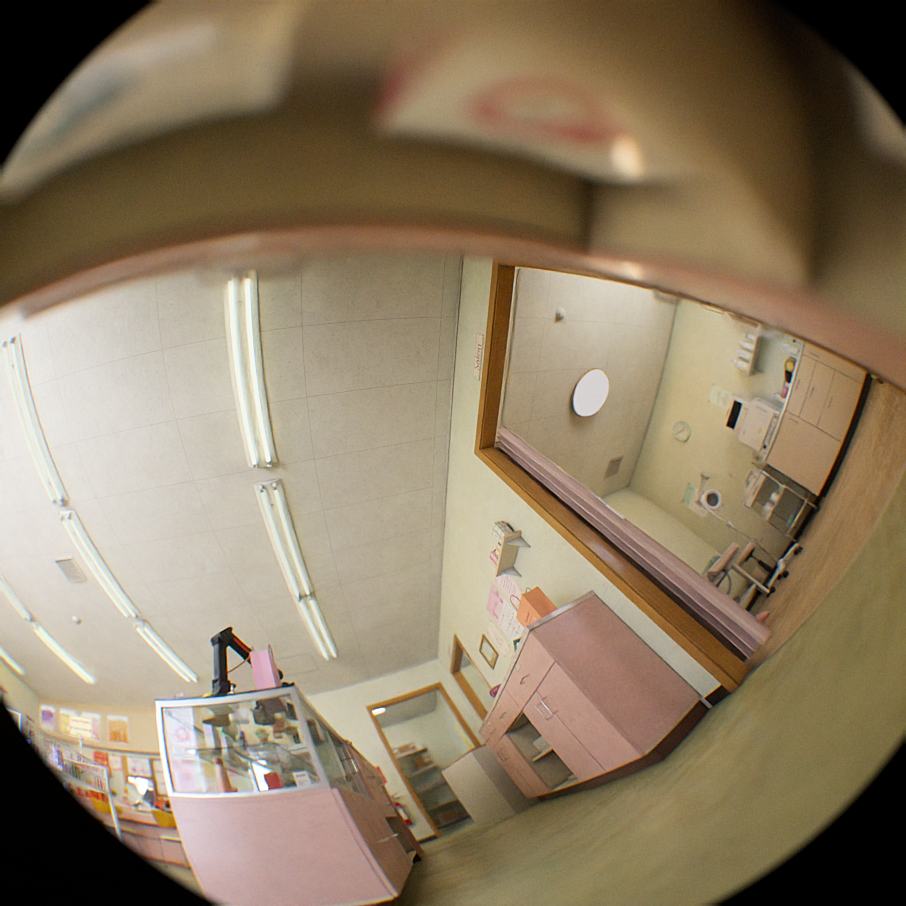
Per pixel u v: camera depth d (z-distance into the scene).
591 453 3.860
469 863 0.637
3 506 0.842
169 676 2.290
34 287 0.114
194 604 2.202
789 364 2.194
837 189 0.111
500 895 0.260
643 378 3.784
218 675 0.921
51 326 0.918
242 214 0.212
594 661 1.220
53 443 1.141
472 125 0.192
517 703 1.584
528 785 1.633
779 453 2.385
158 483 1.735
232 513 2.125
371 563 2.981
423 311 2.229
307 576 2.676
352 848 0.405
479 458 2.385
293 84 0.166
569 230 0.372
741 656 0.970
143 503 1.705
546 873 0.315
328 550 2.688
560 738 1.242
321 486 2.416
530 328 2.702
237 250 0.315
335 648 3.282
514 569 2.202
